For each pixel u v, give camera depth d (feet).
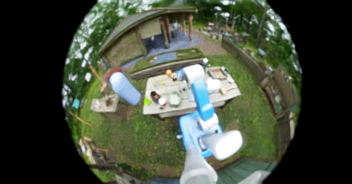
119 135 3.996
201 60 7.136
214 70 3.895
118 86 3.708
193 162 0.270
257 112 3.922
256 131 3.018
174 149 3.667
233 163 2.000
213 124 1.229
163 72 7.740
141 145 3.754
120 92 4.073
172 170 2.661
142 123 4.830
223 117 4.559
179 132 4.366
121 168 1.385
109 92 7.174
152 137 4.189
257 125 3.282
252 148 2.290
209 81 2.916
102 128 4.007
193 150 0.545
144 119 5.029
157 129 4.498
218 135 0.944
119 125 4.490
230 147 0.560
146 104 3.142
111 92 7.388
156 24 7.433
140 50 10.646
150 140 4.047
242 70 7.295
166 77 4.028
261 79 5.141
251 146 2.453
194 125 1.683
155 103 3.138
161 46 13.603
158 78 4.059
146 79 7.714
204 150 1.330
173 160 3.168
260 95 4.809
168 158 3.261
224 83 3.404
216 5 26.674
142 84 7.322
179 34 19.585
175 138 4.135
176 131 4.421
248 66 6.758
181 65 7.397
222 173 1.559
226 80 3.508
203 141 1.259
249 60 6.232
